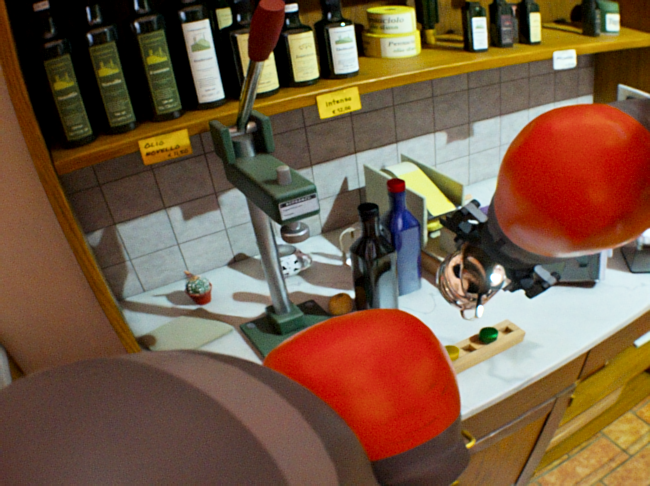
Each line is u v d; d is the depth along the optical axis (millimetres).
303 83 886
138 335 1077
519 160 370
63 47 679
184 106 827
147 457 142
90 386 169
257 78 669
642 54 1289
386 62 989
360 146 1255
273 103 845
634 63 1331
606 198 331
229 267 1256
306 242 1315
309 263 1168
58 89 707
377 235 942
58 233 1045
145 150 788
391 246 961
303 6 1011
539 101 1439
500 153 1473
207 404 176
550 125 352
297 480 173
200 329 1067
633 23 1256
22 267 1041
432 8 1048
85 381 173
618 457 1514
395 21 972
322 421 211
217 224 1196
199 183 1125
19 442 137
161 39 740
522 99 1406
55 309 1127
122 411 158
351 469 207
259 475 160
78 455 134
